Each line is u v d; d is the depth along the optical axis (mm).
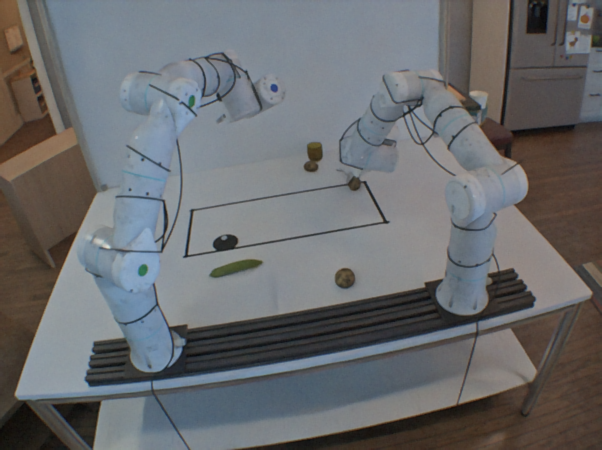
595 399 1683
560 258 1406
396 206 1780
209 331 1263
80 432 1832
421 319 1219
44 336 1339
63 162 2801
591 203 2942
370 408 1616
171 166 2189
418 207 1758
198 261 1611
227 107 1302
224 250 1645
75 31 1727
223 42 1883
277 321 1274
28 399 1165
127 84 940
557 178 3276
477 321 1163
